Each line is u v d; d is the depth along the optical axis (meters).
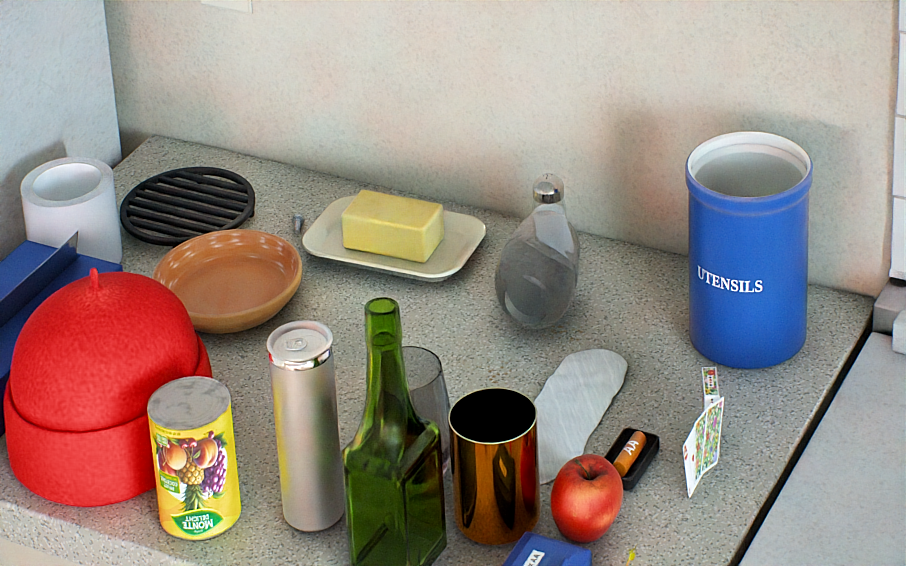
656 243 2.420
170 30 2.631
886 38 2.198
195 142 2.679
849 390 2.180
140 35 2.656
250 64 2.593
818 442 2.115
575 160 2.429
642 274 2.377
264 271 2.410
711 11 2.279
